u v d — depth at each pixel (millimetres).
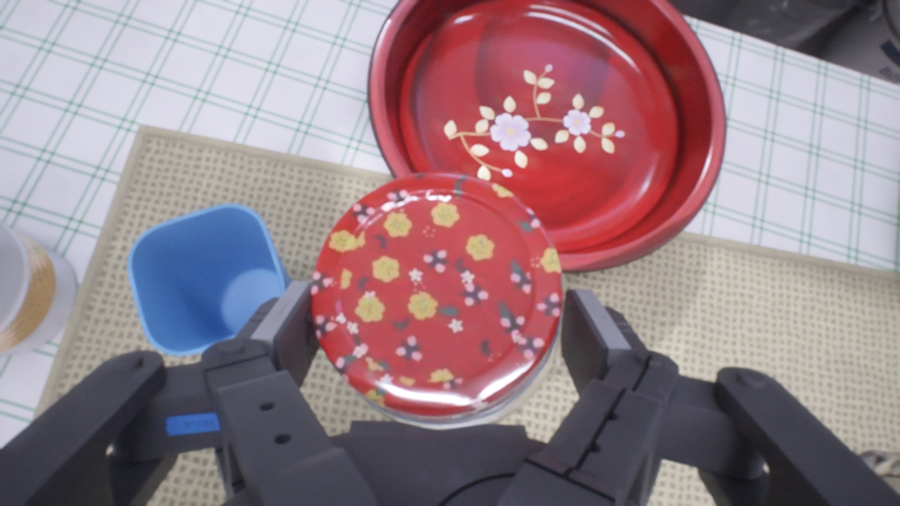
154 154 352
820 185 401
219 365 104
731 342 359
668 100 377
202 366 106
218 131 363
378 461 81
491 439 87
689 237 376
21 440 82
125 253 333
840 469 81
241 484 91
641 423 82
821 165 406
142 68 369
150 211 341
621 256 307
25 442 82
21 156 345
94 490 85
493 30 389
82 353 315
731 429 102
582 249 333
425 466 80
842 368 362
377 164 369
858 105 424
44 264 296
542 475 68
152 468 103
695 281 368
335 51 388
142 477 101
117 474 102
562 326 156
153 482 102
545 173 361
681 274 368
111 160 350
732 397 99
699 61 353
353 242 149
